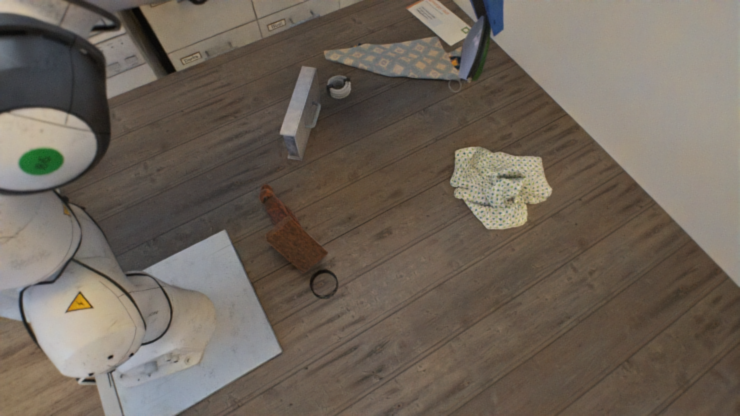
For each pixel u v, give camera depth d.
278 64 1.135
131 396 0.736
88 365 0.428
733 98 0.707
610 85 0.918
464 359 0.790
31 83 0.214
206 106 1.064
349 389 0.763
